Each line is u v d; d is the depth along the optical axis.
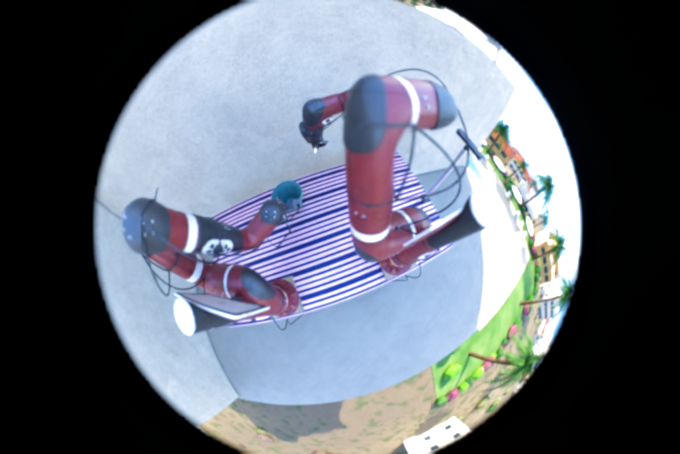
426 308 1.381
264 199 0.945
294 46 0.328
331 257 0.813
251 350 1.241
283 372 1.157
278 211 0.475
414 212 0.464
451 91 0.663
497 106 0.660
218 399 0.525
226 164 0.845
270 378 1.107
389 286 1.495
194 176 0.760
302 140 0.950
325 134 0.965
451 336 1.211
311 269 0.794
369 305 1.438
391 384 1.061
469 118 0.959
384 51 0.414
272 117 0.698
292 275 0.785
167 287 0.925
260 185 1.204
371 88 0.134
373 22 0.213
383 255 0.441
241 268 0.440
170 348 0.493
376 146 0.182
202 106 0.397
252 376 1.090
